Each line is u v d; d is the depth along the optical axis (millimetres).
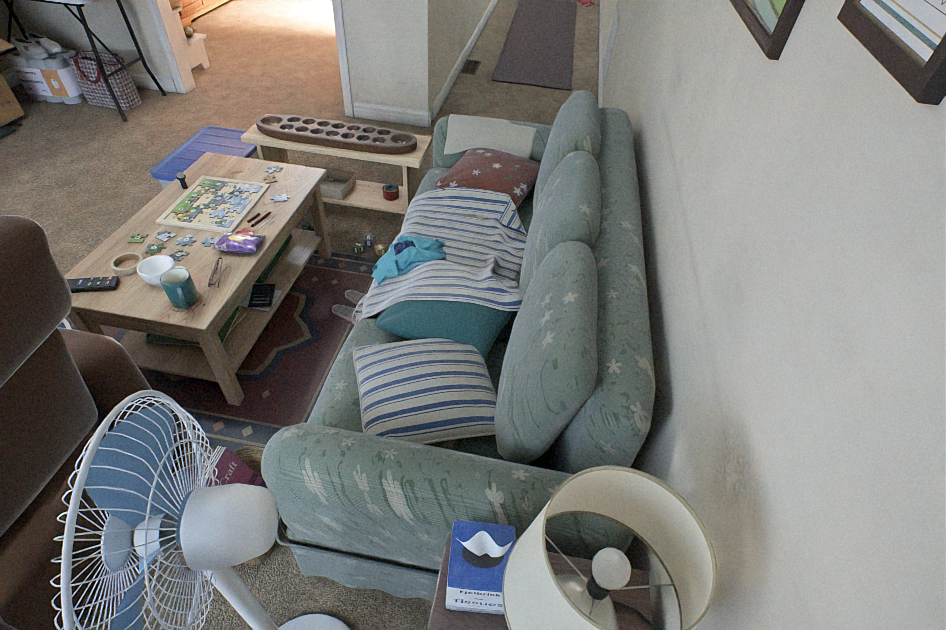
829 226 645
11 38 3616
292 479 1122
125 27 3503
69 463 1427
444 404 1308
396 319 1571
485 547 876
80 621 1408
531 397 1098
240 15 5061
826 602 536
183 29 3775
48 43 3384
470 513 1091
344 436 1162
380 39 3268
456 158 2398
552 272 1244
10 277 908
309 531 1265
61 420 1153
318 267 2486
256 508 667
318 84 4010
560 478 1124
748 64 1014
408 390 1330
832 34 716
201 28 4738
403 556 1256
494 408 1338
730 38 1150
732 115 1056
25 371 1024
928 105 510
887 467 484
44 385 1074
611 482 732
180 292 1541
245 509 661
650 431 1253
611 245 1395
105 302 1620
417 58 3309
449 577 855
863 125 610
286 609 1457
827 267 635
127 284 1682
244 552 657
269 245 1873
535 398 1089
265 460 1144
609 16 4554
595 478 721
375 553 1283
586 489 757
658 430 1192
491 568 869
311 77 4098
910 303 490
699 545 657
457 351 1456
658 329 1333
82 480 529
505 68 4461
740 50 1073
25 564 1241
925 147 505
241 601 859
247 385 1980
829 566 541
